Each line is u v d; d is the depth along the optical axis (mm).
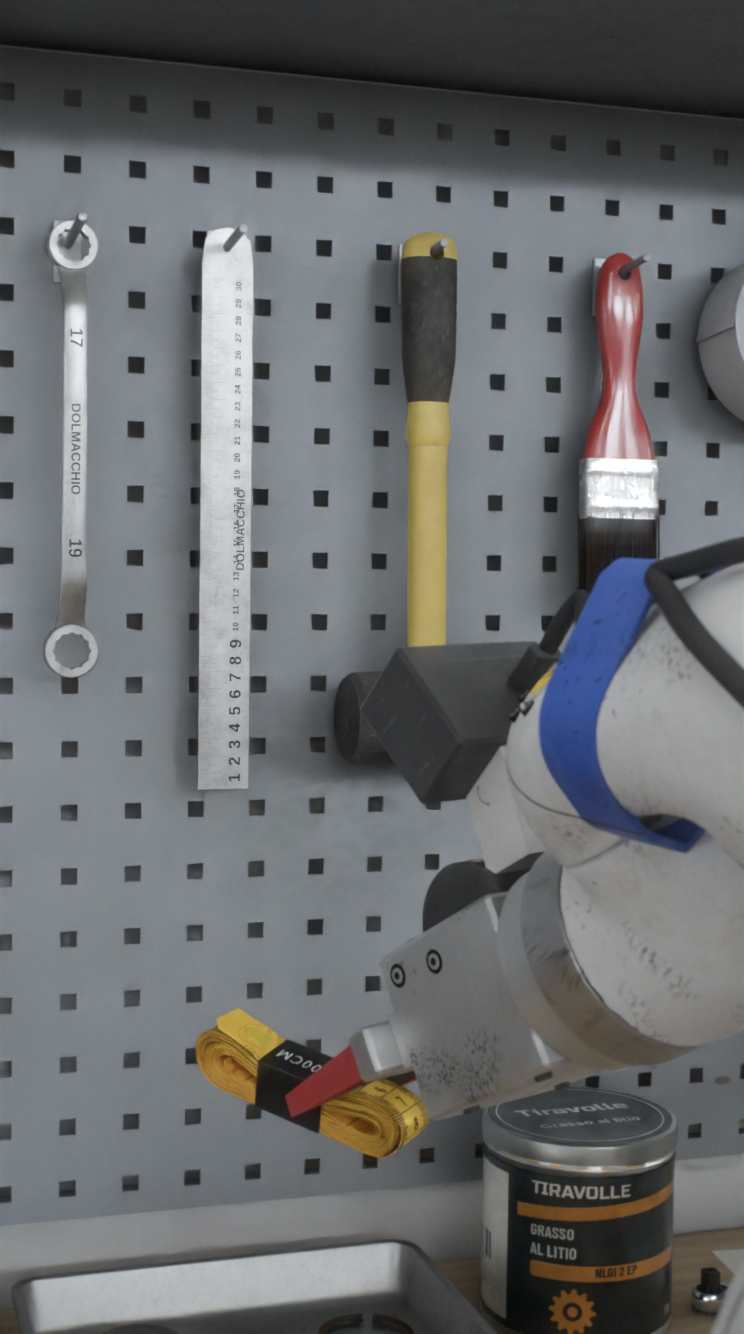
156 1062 1070
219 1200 1087
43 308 1022
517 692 608
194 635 1061
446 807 1116
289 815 1086
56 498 1031
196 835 1069
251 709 1074
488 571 1115
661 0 922
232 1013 714
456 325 1098
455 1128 1132
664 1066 1174
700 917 490
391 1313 1071
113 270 1033
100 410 1036
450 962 587
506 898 573
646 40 993
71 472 994
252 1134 1091
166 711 1059
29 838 1039
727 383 1120
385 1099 668
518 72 1061
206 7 945
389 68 1057
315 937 1095
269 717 1078
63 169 1021
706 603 428
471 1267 1147
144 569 1049
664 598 429
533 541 1123
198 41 1007
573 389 1125
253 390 1062
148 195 1036
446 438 1052
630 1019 527
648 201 1132
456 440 1103
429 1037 598
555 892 540
